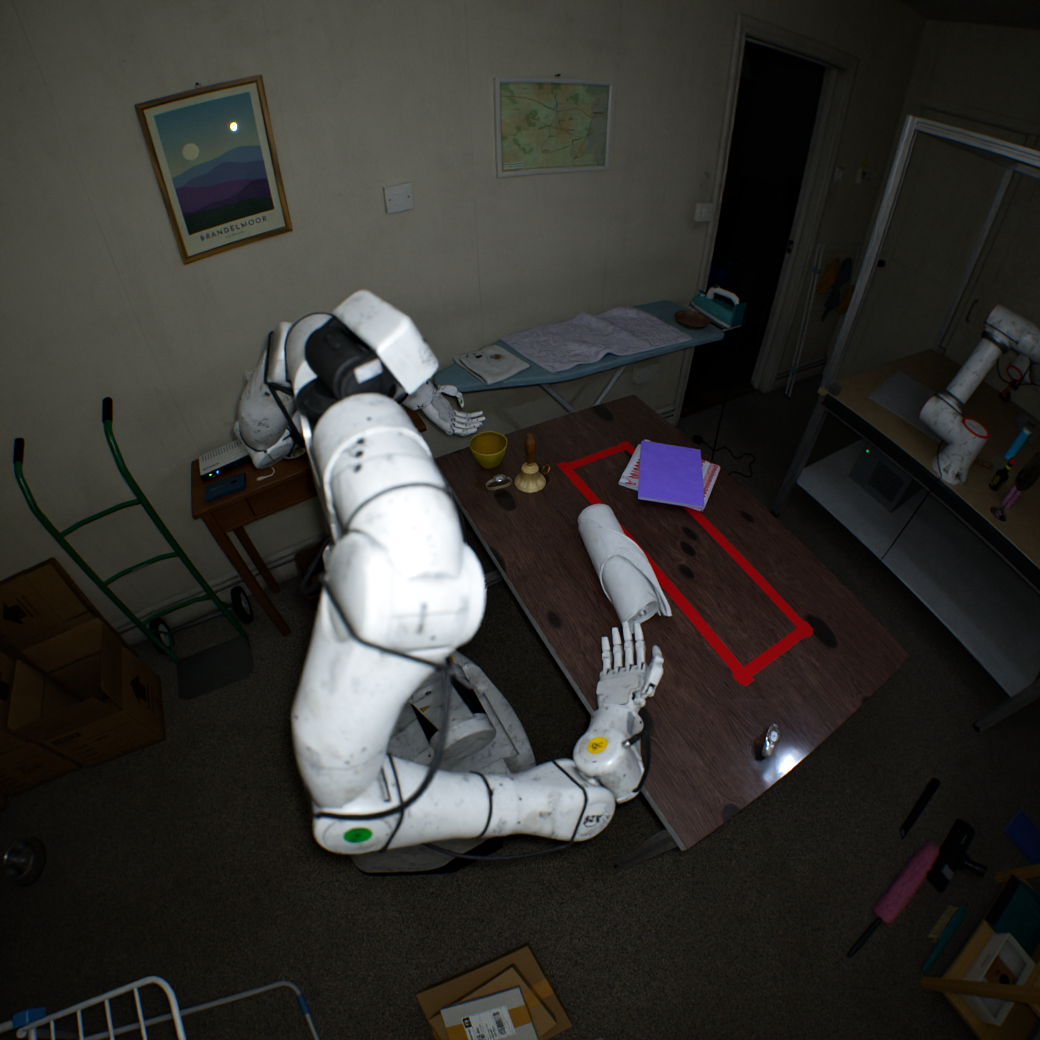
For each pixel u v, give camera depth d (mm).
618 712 671
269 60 874
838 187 2139
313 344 468
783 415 2945
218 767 1507
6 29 533
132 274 1049
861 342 2930
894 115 1925
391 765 488
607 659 817
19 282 868
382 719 379
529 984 979
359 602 338
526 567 1127
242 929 1140
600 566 1042
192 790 1436
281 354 605
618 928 1206
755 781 787
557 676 1805
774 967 1075
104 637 1380
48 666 1382
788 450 2703
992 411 1791
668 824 751
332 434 416
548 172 1468
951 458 1400
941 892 1129
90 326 1060
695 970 1099
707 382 3178
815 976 1036
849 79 1641
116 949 1017
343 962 1112
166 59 750
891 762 1485
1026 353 1163
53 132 713
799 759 807
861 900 1173
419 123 1185
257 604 2002
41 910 1041
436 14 969
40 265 879
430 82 1108
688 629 1013
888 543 1911
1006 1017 780
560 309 1917
